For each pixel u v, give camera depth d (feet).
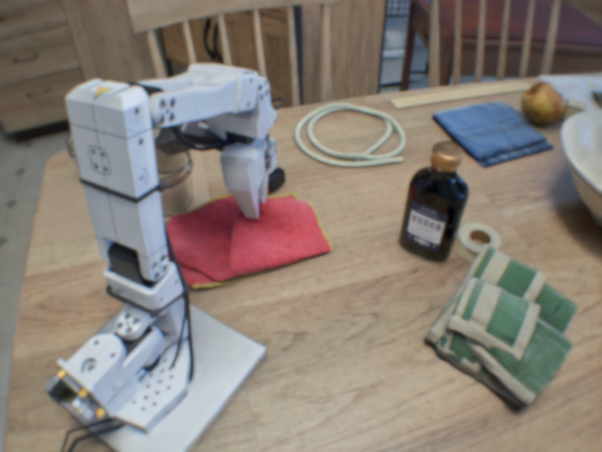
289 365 1.424
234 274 1.619
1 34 5.452
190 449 1.211
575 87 2.763
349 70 4.093
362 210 1.926
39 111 6.396
